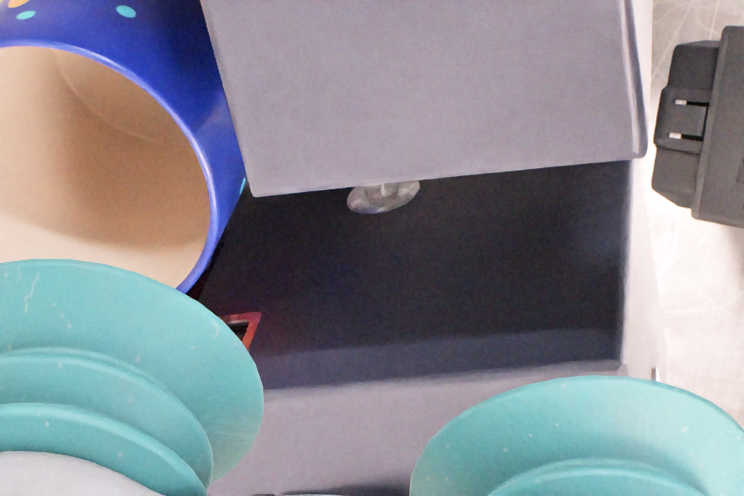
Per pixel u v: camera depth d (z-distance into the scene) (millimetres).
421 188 394
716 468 120
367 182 274
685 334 430
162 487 108
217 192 316
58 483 102
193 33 323
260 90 267
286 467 350
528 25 246
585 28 244
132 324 111
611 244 343
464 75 255
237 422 121
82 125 408
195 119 309
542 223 360
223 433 121
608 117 253
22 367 108
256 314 364
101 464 106
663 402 116
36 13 309
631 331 324
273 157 276
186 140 415
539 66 250
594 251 343
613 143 256
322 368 337
